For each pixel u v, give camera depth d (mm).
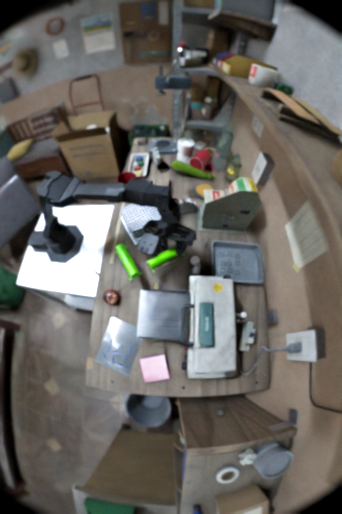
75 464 764
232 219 605
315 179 151
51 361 1159
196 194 765
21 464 636
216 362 403
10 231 1262
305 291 389
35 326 1272
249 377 477
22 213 1274
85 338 1256
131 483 375
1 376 916
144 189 404
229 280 493
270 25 213
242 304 579
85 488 284
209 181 819
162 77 555
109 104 1555
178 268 636
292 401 335
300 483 140
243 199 536
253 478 204
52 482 608
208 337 418
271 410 413
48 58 879
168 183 810
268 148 549
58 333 1261
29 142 1631
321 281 331
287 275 481
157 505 254
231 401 563
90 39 810
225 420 400
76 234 806
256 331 539
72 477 686
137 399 1062
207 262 644
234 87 328
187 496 192
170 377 487
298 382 339
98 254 771
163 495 314
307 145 186
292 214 454
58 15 449
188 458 251
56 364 1153
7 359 1119
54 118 1512
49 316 1316
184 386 474
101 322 557
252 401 553
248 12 202
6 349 1159
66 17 503
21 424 864
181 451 569
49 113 1432
